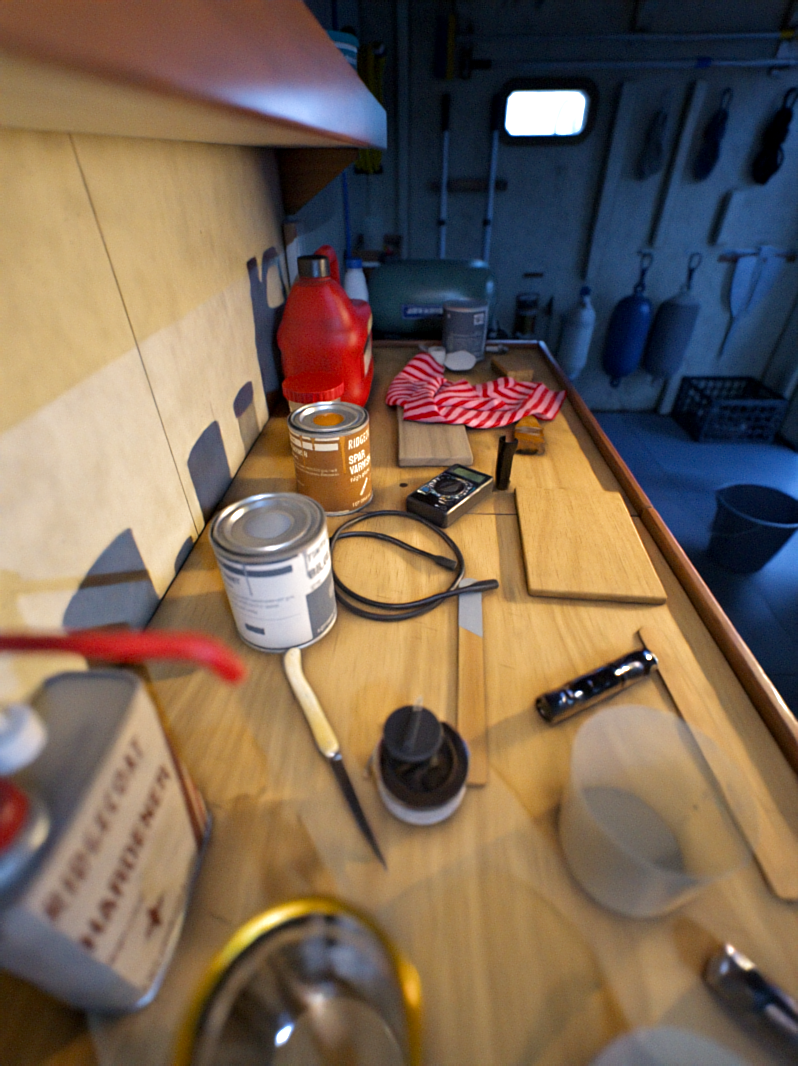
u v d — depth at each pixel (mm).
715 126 2312
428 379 1097
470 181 2494
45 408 383
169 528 578
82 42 109
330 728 418
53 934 214
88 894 229
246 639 502
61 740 249
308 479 660
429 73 2278
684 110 2327
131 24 127
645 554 600
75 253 413
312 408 676
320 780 395
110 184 458
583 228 2626
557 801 381
